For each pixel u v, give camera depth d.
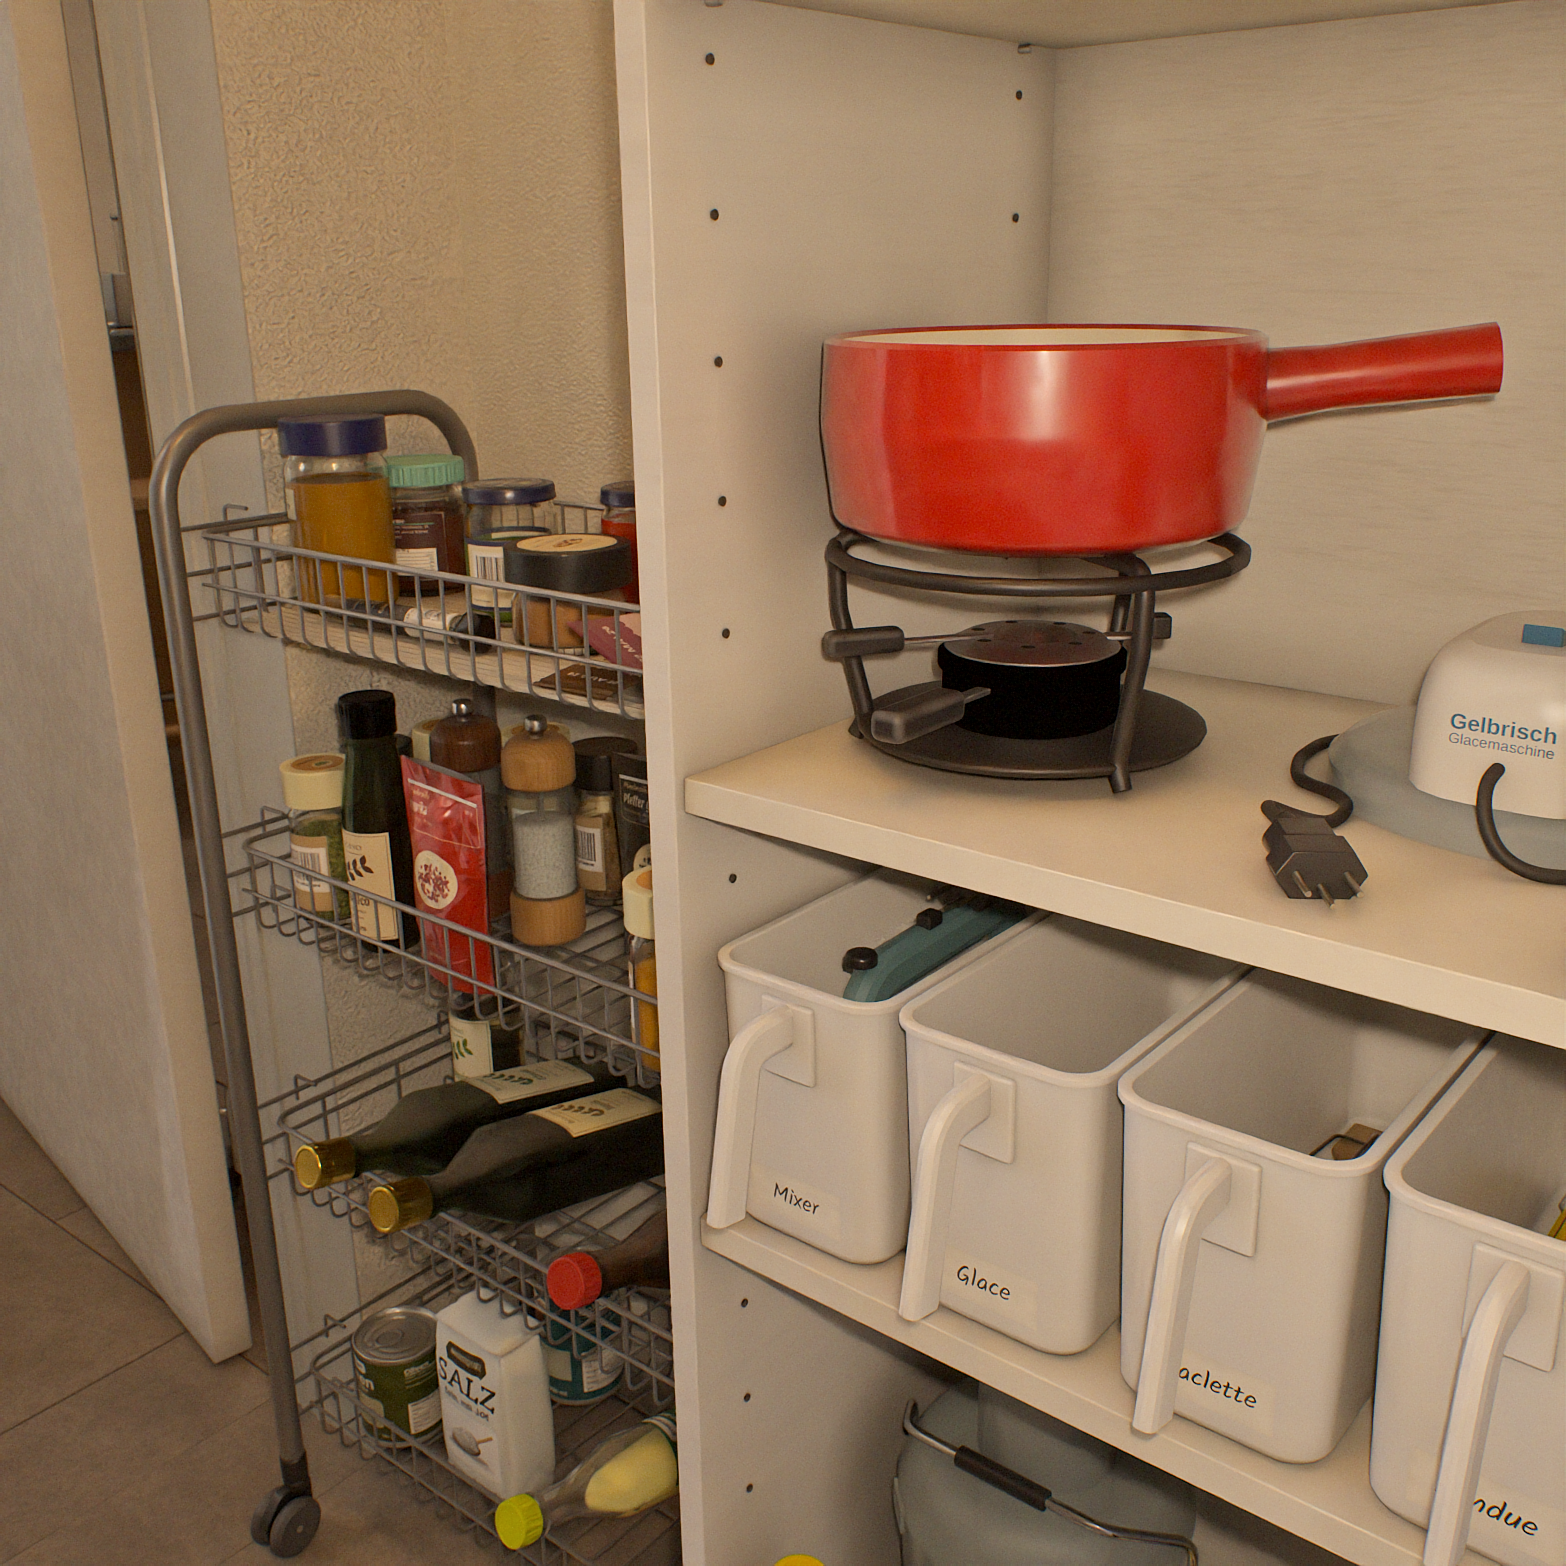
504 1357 1.214
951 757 0.742
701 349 0.731
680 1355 0.884
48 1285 1.716
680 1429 0.902
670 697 0.759
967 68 0.847
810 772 0.780
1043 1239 0.717
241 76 1.113
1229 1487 0.673
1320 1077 0.868
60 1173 1.928
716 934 0.820
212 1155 1.521
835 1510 1.025
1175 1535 0.931
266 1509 1.340
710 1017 0.829
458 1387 1.248
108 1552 1.358
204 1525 1.386
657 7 0.672
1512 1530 0.607
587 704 0.905
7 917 1.838
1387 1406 0.630
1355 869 0.613
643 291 0.705
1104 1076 0.684
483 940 1.008
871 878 0.905
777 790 0.755
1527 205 0.776
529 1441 1.240
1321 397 0.721
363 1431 1.465
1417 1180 0.633
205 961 2.507
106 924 1.530
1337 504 0.872
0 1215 1.844
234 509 1.218
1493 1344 0.546
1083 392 0.657
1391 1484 0.637
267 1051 1.398
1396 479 0.848
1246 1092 0.786
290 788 1.155
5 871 1.797
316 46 1.153
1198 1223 0.621
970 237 0.878
